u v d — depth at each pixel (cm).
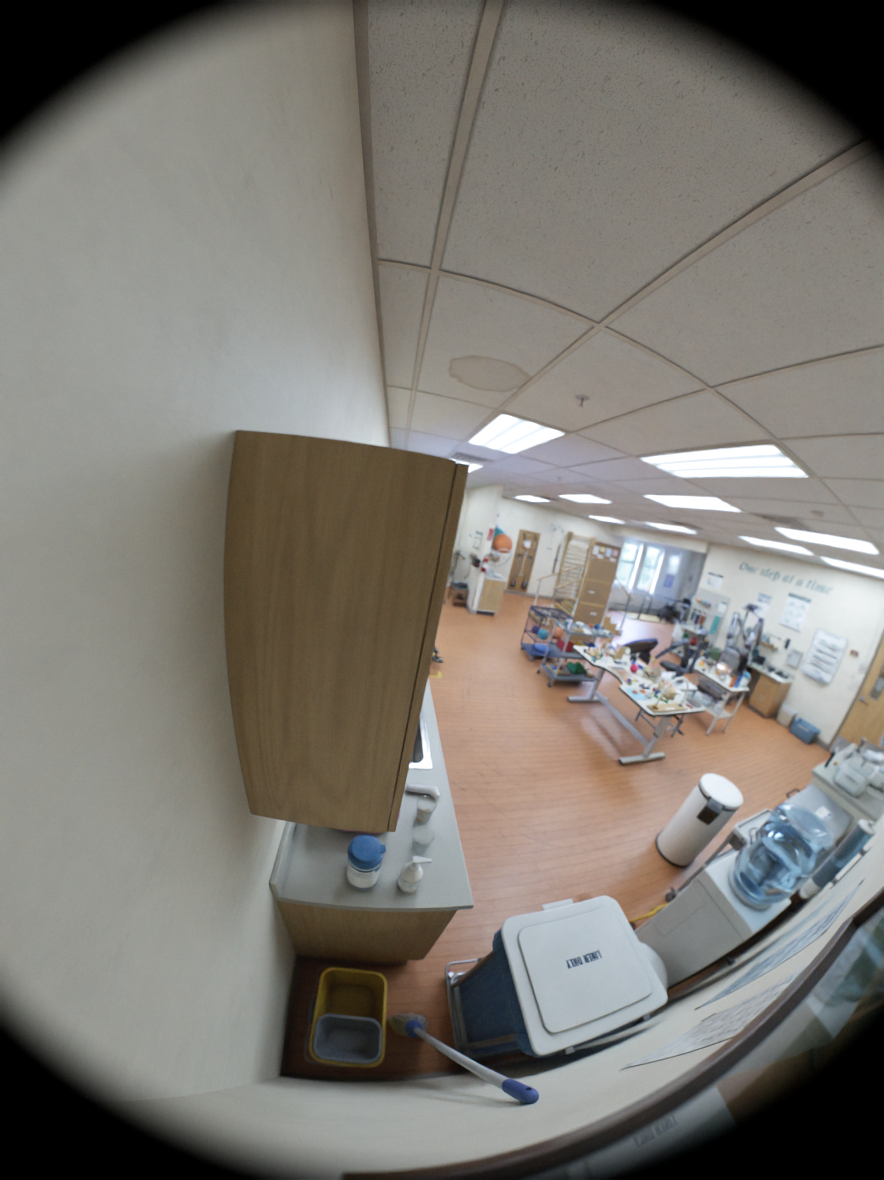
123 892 15.3
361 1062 39.8
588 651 356.4
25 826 8.4
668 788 227.3
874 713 200.0
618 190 32.4
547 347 108.0
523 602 875.2
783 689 345.5
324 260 42.1
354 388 103.6
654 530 730.4
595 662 329.5
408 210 50.1
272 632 43.4
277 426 48.7
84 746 15.5
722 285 44.4
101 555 17.8
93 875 12.7
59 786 12.2
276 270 29.8
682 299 56.0
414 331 115.6
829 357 42.3
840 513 131.9
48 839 9.8
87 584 16.6
